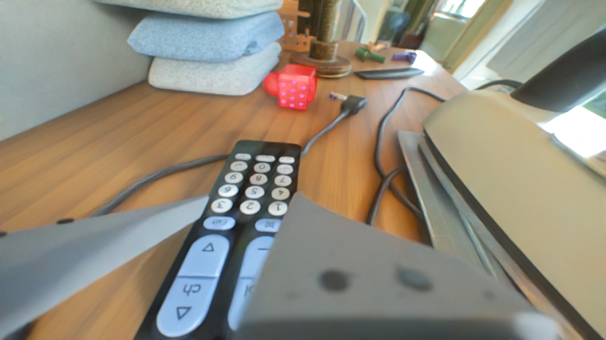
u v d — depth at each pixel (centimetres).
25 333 7.0
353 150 17.7
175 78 20.5
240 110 20.8
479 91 13.5
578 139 9.1
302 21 28.9
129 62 21.8
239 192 10.4
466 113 13.1
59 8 15.6
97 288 8.4
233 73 20.9
